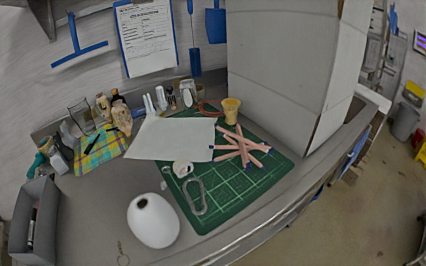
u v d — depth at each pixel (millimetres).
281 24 314
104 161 440
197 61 647
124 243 254
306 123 365
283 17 300
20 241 146
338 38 218
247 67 489
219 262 641
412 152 1186
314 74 298
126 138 530
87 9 385
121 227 282
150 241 209
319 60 274
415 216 579
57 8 307
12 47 241
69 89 512
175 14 585
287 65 354
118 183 377
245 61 486
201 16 641
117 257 226
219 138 500
